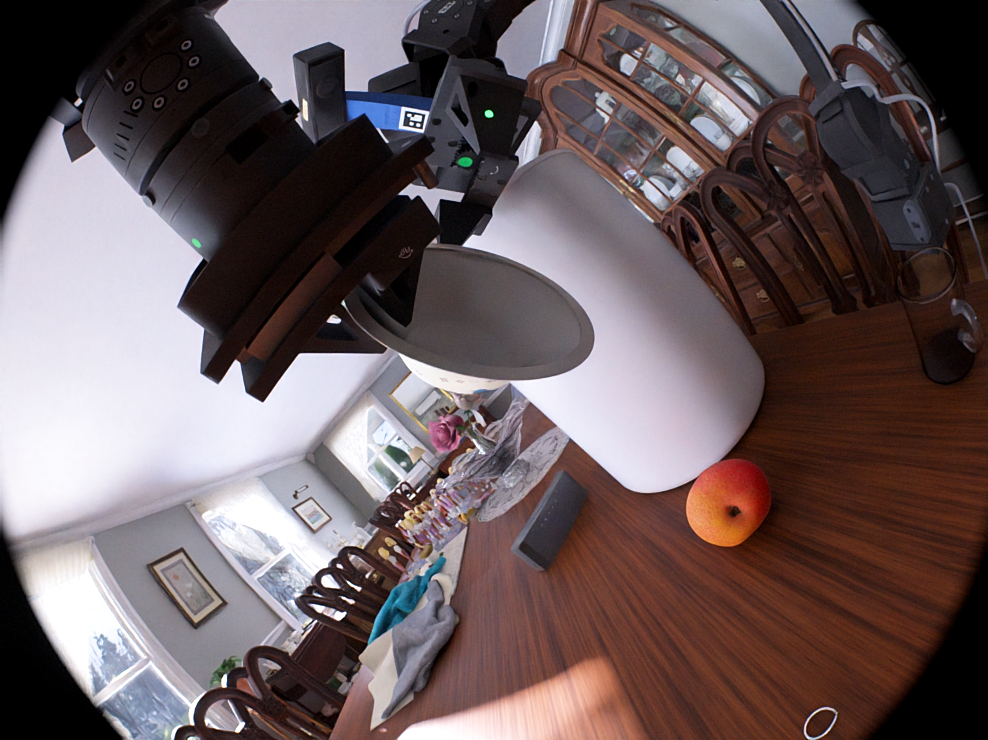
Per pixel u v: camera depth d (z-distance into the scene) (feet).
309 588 2.736
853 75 1.107
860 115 0.332
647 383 0.986
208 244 0.237
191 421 5.284
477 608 1.566
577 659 0.789
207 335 0.302
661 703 0.454
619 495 1.462
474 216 0.823
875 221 0.772
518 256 0.972
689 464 1.029
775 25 1.490
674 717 0.393
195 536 5.812
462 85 0.429
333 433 14.293
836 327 0.818
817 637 0.291
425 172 0.335
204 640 3.693
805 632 0.326
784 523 0.597
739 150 1.385
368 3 1.999
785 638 0.357
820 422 0.688
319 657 4.771
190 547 5.395
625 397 1.024
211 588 5.009
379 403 14.790
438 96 0.465
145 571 3.588
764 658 0.360
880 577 0.245
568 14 3.746
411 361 0.501
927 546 0.166
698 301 0.989
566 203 0.943
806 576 0.429
